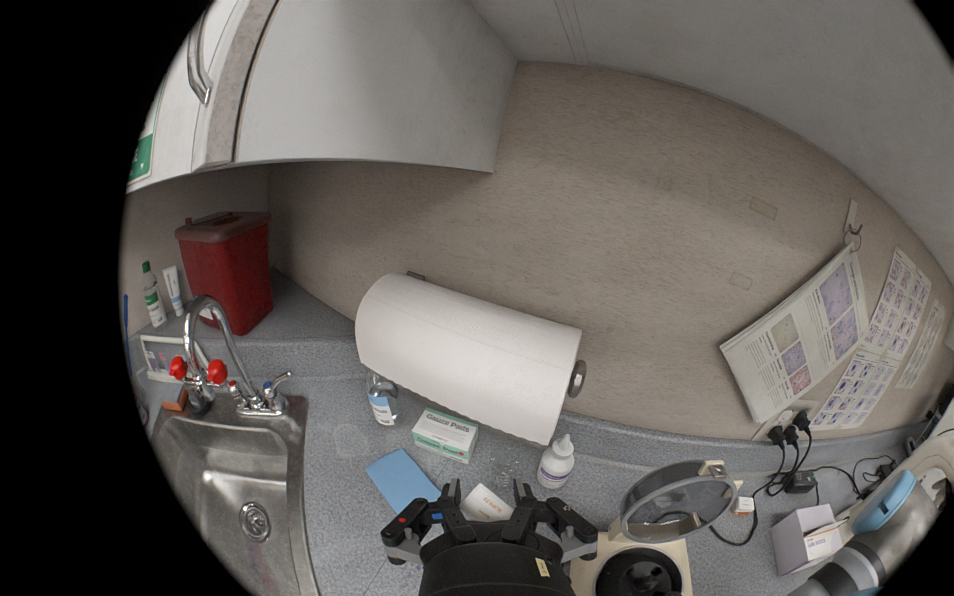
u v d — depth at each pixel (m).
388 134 0.145
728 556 0.212
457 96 0.202
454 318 0.273
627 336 0.365
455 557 0.063
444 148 0.216
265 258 0.343
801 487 0.294
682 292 0.332
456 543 0.090
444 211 0.363
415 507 0.117
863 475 0.253
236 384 0.198
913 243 0.192
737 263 0.305
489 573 0.055
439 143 0.206
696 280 0.323
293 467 0.197
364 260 0.426
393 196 0.373
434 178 0.350
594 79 0.272
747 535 0.243
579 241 0.339
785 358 0.306
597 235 0.332
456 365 0.248
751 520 0.273
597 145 0.299
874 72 0.051
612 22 0.163
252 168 0.373
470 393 0.247
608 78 0.269
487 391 0.243
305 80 0.066
